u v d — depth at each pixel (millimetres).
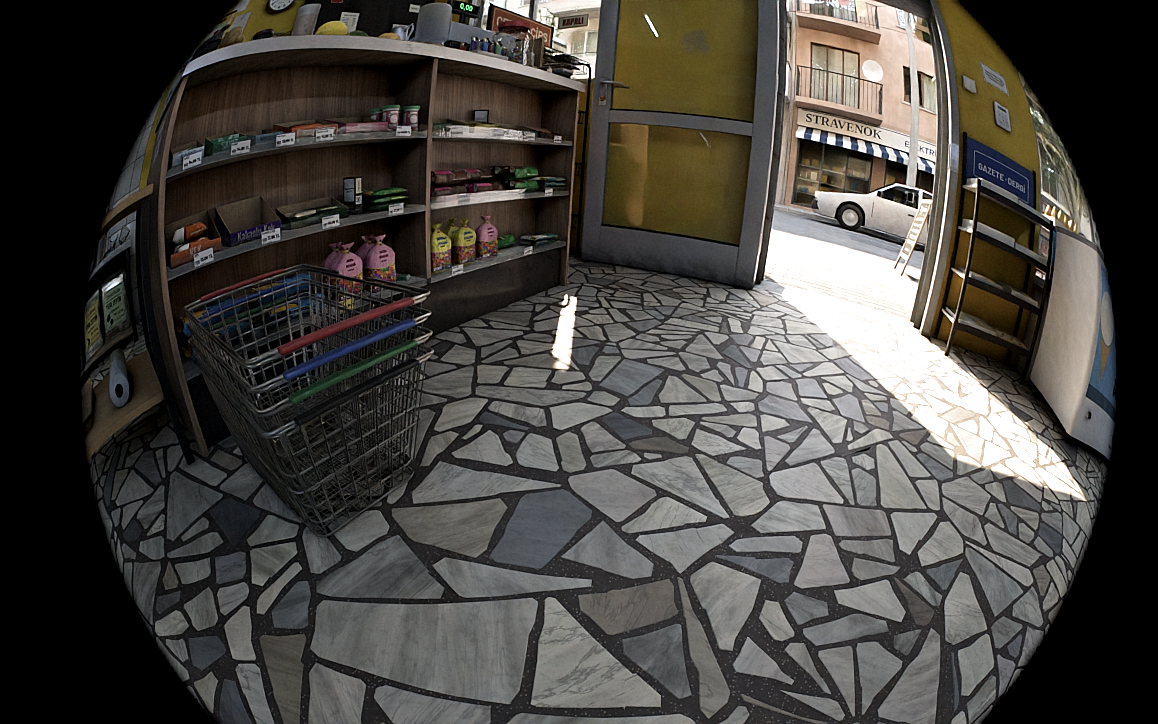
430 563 612
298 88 782
